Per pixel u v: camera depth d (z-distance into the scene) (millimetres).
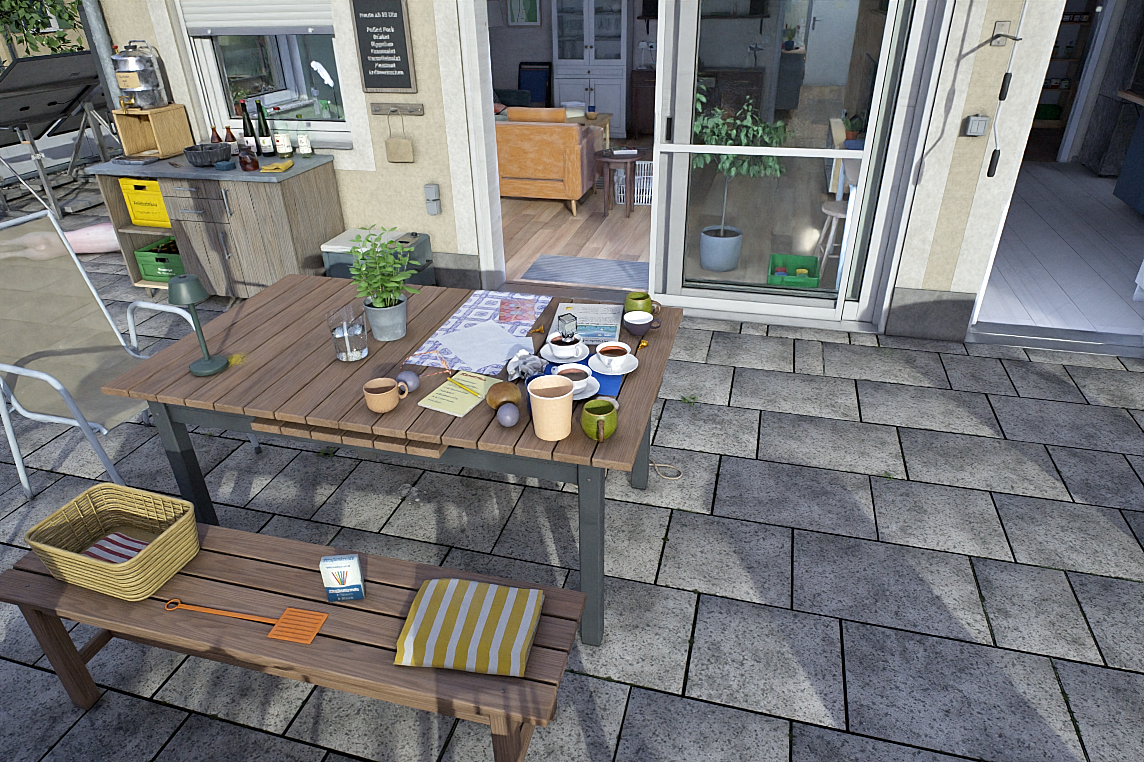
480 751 1863
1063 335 3876
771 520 2627
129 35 4317
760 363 3684
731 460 2958
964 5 3138
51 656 1887
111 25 4318
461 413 1911
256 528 2652
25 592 1779
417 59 3915
